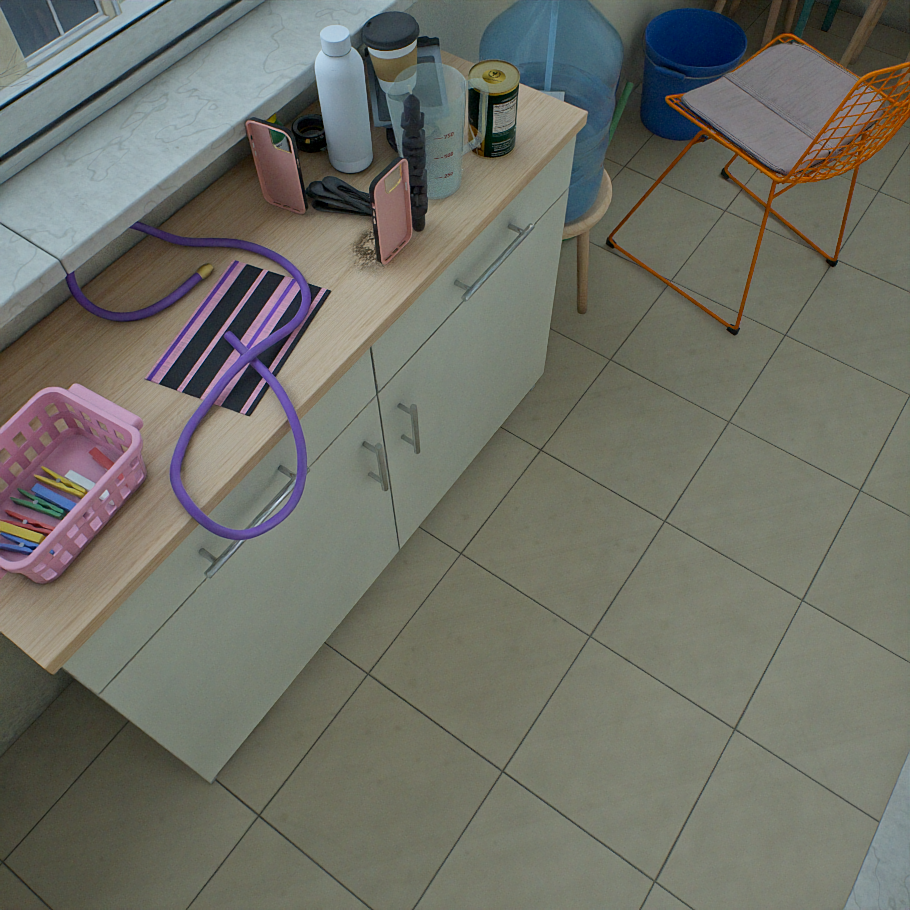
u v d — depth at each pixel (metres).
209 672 1.326
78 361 1.165
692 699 1.718
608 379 2.139
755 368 2.156
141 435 1.101
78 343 1.182
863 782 1.632
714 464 2.007
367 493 1.501
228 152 1.355
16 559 1.005
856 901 1.522
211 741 1.473
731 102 1.966
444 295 1.353
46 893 1.539
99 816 1.606
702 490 1.971
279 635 1.490
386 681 1.739
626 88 2.345
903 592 1.836
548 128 1.419
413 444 1.486
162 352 1.173
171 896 1.535
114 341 1.184
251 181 1.354
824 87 1.991
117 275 1.249
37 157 1.157
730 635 1.787
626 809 1.609
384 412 1.386
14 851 1.575
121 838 1.586
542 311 1.811
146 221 1.283
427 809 1.611
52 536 0.937
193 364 1.160
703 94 1.975
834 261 2.324
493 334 1.630
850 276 2.319
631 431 2.057
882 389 2.120
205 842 1.582
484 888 1.540
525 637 1.787
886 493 1.965
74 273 1.187
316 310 1.210
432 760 1.657
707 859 1.563
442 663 1.758
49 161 1.157
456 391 1.618
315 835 1.588
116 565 1.005
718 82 2.017
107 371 1.156
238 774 1.645
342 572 1.594
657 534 1.912
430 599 1.832
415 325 1.319
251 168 1.370
